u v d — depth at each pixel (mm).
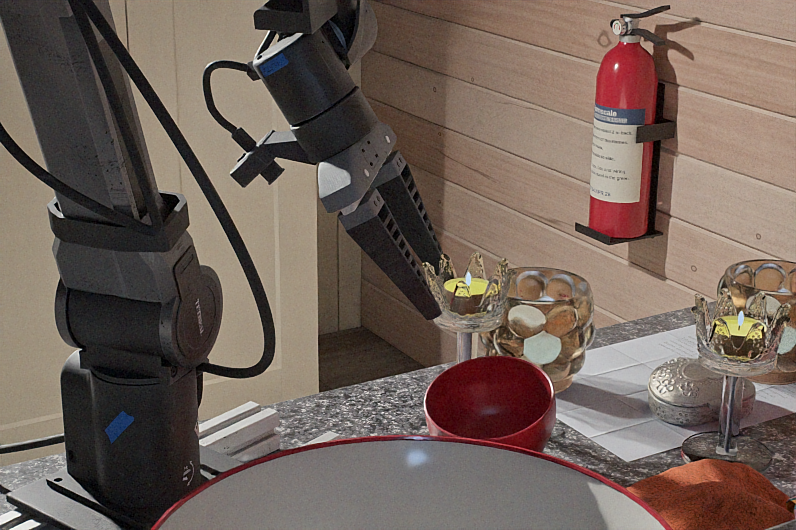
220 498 769
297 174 2830
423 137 3279
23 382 2664
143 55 2591
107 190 779
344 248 3606
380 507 819
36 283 2620
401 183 1068
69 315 846
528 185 2947
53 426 2715
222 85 2697
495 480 810
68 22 718
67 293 844
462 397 1040
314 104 999
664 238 2601
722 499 854
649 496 863
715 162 2452
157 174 2674
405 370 3438
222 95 2703
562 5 2750
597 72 2691
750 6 2321
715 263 2494
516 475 805
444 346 3352
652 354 1207
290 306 2912
